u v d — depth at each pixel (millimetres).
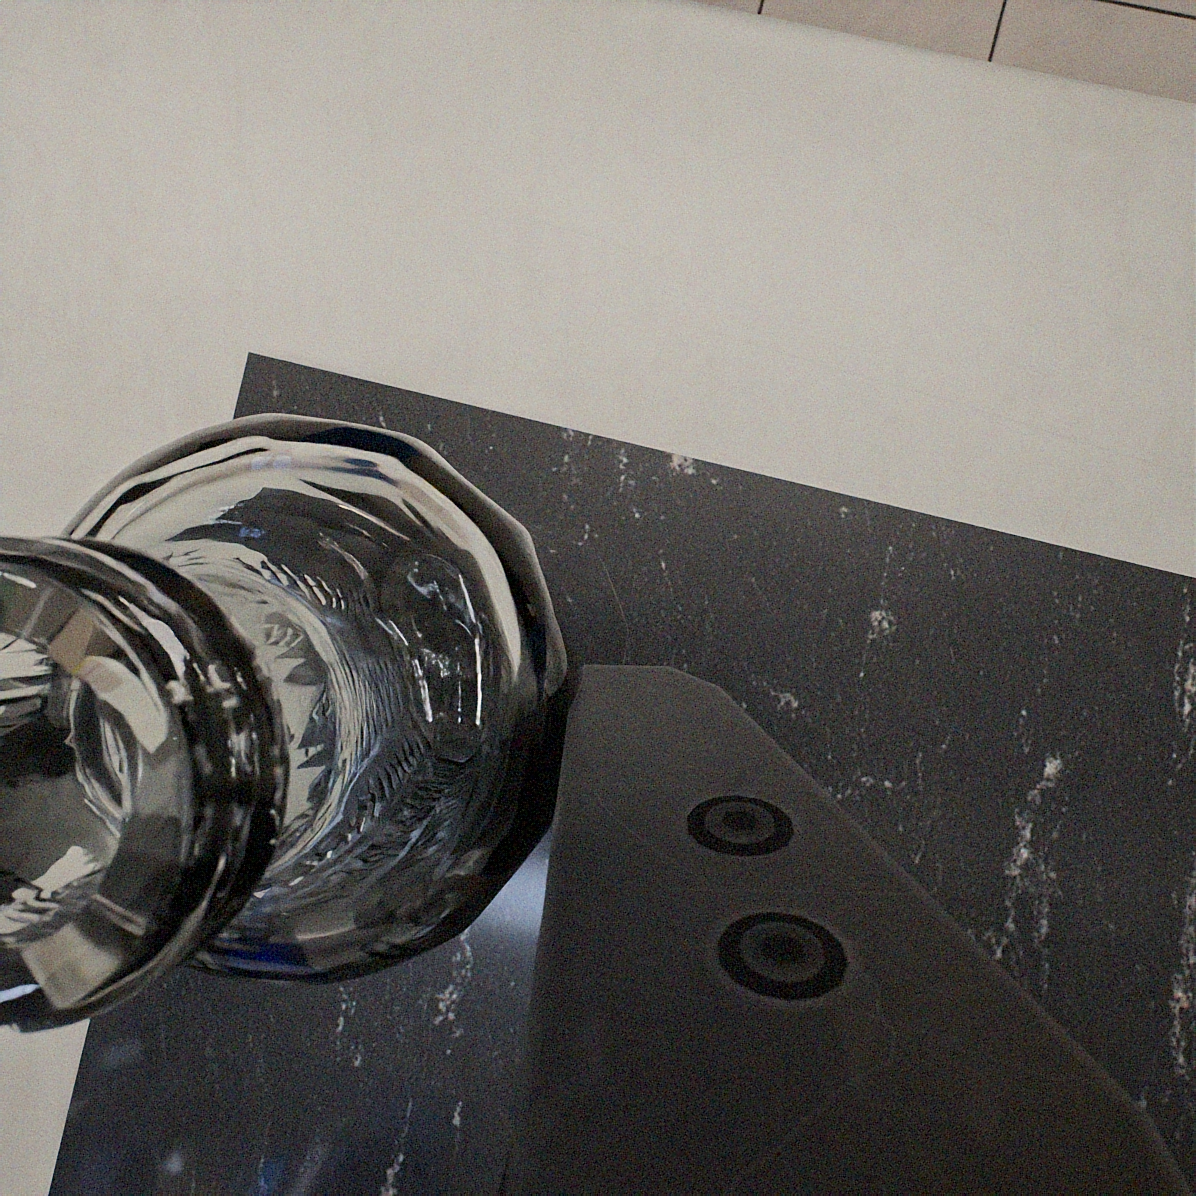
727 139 213
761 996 64
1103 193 207
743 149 213
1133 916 205
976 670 207
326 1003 219
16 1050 228
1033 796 206
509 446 214
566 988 65
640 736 95
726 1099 57
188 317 223
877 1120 55
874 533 208
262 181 221
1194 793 204
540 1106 56
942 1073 58
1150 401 207
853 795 209
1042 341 208
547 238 216
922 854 208
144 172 223
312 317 220
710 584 211
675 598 212
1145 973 205
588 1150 54
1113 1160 53
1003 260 209
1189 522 206
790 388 212
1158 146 206
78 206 224
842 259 211
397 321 219
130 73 223
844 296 211
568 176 216
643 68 214
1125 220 207
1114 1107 56
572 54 215
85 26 224
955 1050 60
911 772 208
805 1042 60
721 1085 58
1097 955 206
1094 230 207
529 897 215
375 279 219
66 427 225
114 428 224
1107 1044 206
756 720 211
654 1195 51
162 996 222
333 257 220
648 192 214
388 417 216
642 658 212
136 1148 222
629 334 215
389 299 219
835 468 212
